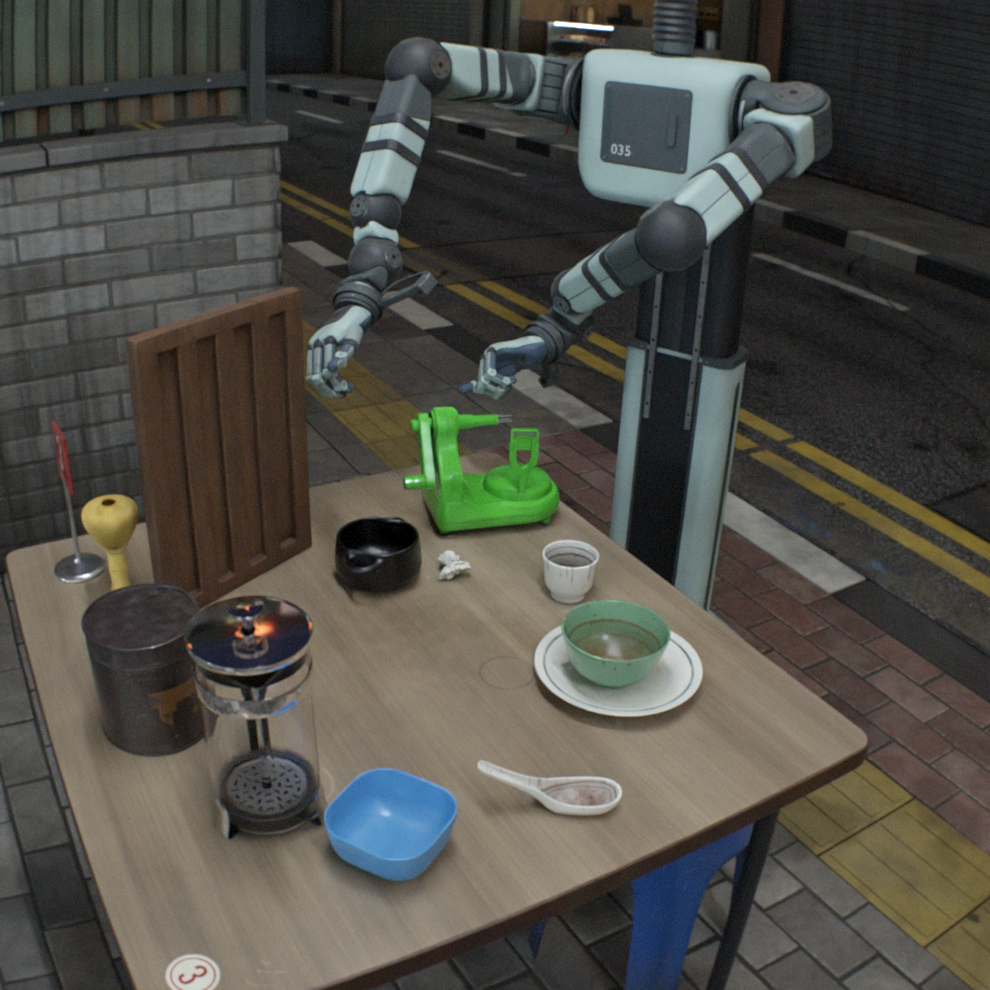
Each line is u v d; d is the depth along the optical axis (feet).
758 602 8.660
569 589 3.960
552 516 4.672
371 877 2.710
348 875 2.710
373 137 4.411
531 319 15.528
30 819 5.884
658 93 4.717
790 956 5.251
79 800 2.872
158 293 8.268
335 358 3.952
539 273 18.005
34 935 5.029
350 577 3.984
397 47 4.425
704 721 3.388
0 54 7.058
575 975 5.151
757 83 4.548
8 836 5.711
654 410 6.065
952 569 9.218
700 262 5.586
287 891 2.638
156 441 3.454
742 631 8.248
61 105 7.516
